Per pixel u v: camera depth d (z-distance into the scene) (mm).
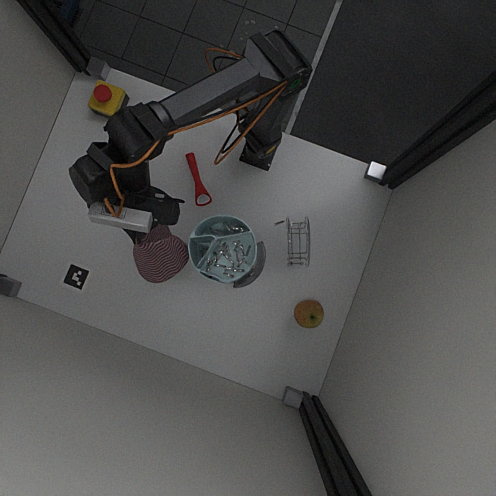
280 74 668
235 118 1124
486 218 550
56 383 654
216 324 1089
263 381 1080
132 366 885
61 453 472
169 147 1119
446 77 1925
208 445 640
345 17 1944
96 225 1106
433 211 753
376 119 1913
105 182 624
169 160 1117
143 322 1090
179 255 982
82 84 1131
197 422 715
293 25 1941
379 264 973
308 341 1086
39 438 485
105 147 615
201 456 595
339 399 890
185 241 1103
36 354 744
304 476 662
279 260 1100
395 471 538
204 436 668
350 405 806
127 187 676
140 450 546
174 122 608
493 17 1944
